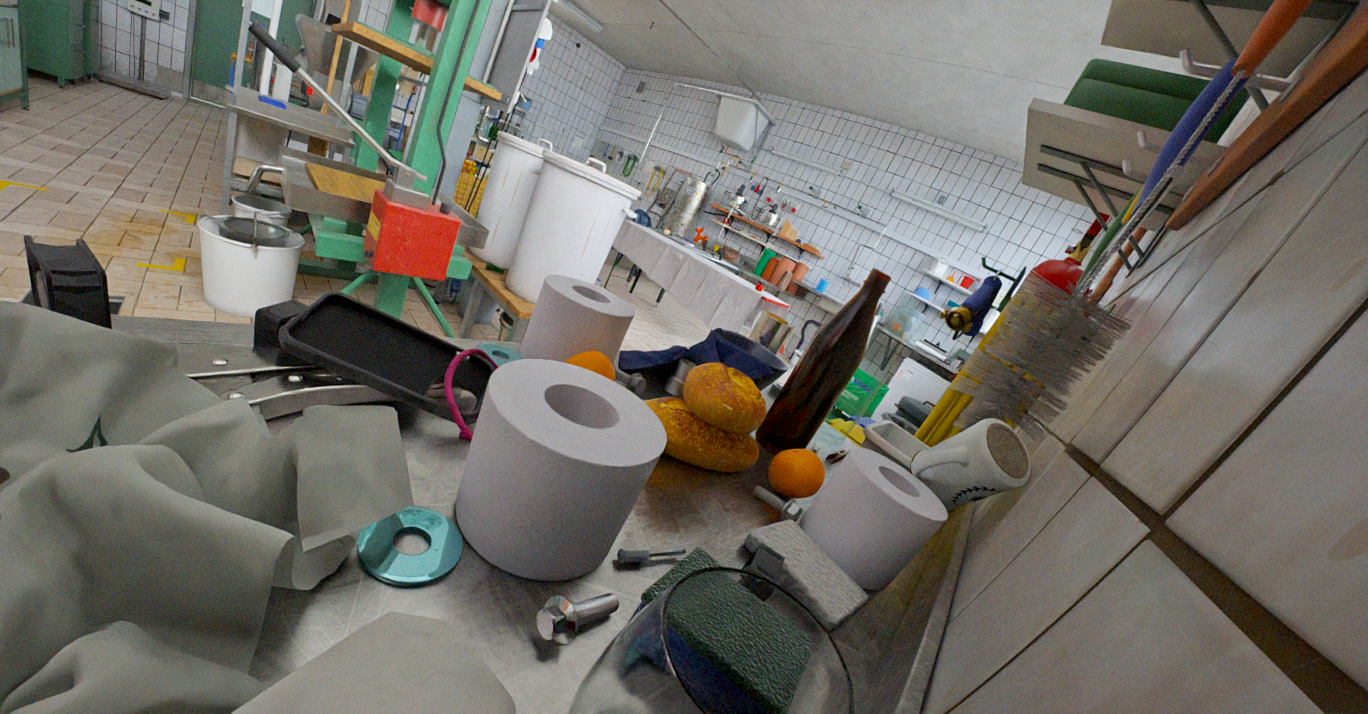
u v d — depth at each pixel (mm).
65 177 1762
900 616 364
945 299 4859
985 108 3699
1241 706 65
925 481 437
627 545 304
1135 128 516
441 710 122
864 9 3231
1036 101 589
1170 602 101
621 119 8265
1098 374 404
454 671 135
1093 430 286
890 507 353
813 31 3943
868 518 364
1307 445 91
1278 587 75
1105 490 198
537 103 7515
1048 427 467
